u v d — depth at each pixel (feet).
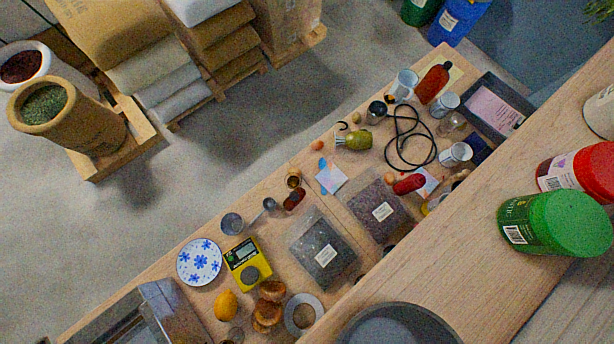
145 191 5.969
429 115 3.478
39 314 5.166
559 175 1.360
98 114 5.012
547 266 1.357
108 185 5.993
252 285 2.659
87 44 3.930
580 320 1.115
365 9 7.805
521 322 1.274
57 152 6.211
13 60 5.013
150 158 6.216
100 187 5.975
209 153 6.288
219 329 2.660
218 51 5.510
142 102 5.229
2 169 6.054
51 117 4.633
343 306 1.278
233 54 5.738
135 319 2.216
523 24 6.239
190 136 6.413
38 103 4.656
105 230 5.686
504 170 1.516
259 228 2.978
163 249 5.592
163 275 2.804
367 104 3.509
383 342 1.226
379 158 3.273
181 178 6.082
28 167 6.082
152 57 4.638
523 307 1.294
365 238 2.969
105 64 4.113
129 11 4.036
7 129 6.364
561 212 1.149
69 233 5.650
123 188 5.979
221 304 2.523
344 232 2.985
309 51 7.284
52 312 5.182
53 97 4.728
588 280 1.242
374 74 7.095
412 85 3.233
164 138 6.369
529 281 1.332
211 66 5.591
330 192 3.084
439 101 3.227
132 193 5.948
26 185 5.951
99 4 3.962
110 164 5.795
